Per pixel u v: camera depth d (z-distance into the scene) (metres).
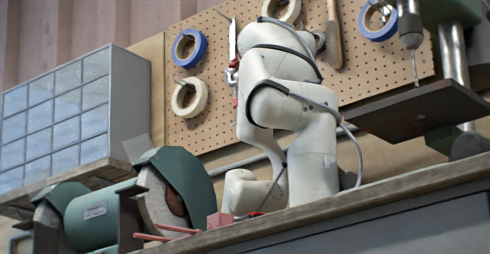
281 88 1.893
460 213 1.485
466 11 1.989
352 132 2.430
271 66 1.975
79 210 2.212
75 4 3.396
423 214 1.525
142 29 3.132
